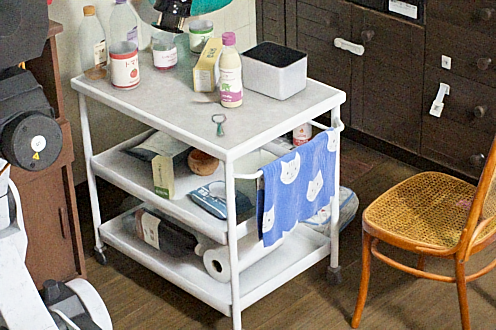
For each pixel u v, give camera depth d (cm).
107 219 347.9
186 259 310.1
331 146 279.5
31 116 202.8
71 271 309.9
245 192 296.6
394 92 355.9
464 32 324.6
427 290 310.8
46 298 276.2
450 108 340.7
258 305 307.5
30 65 284.6
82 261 308.3
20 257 249.9
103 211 352.1
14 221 253.4
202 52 290.7
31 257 296.7
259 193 269.4
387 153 377.1
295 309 305.4
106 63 292.5
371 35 351.0
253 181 301.4
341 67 368.4
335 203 299.7
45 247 299.3
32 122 202.9
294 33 378.3
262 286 292.0
